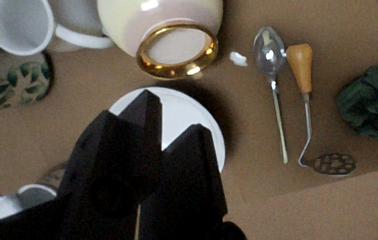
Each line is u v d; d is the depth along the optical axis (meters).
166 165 0.102
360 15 0.327
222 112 0.368
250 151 0.380
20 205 0.334
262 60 0.342
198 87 0.361
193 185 0.085
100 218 0.051
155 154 0.073
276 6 0.330
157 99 0.093
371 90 0.335
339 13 0.328
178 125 0.366
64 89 0.372
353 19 0.329
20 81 0.320
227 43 0.344
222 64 0.351
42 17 0.322
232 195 0.400
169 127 0.368
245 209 0.748
